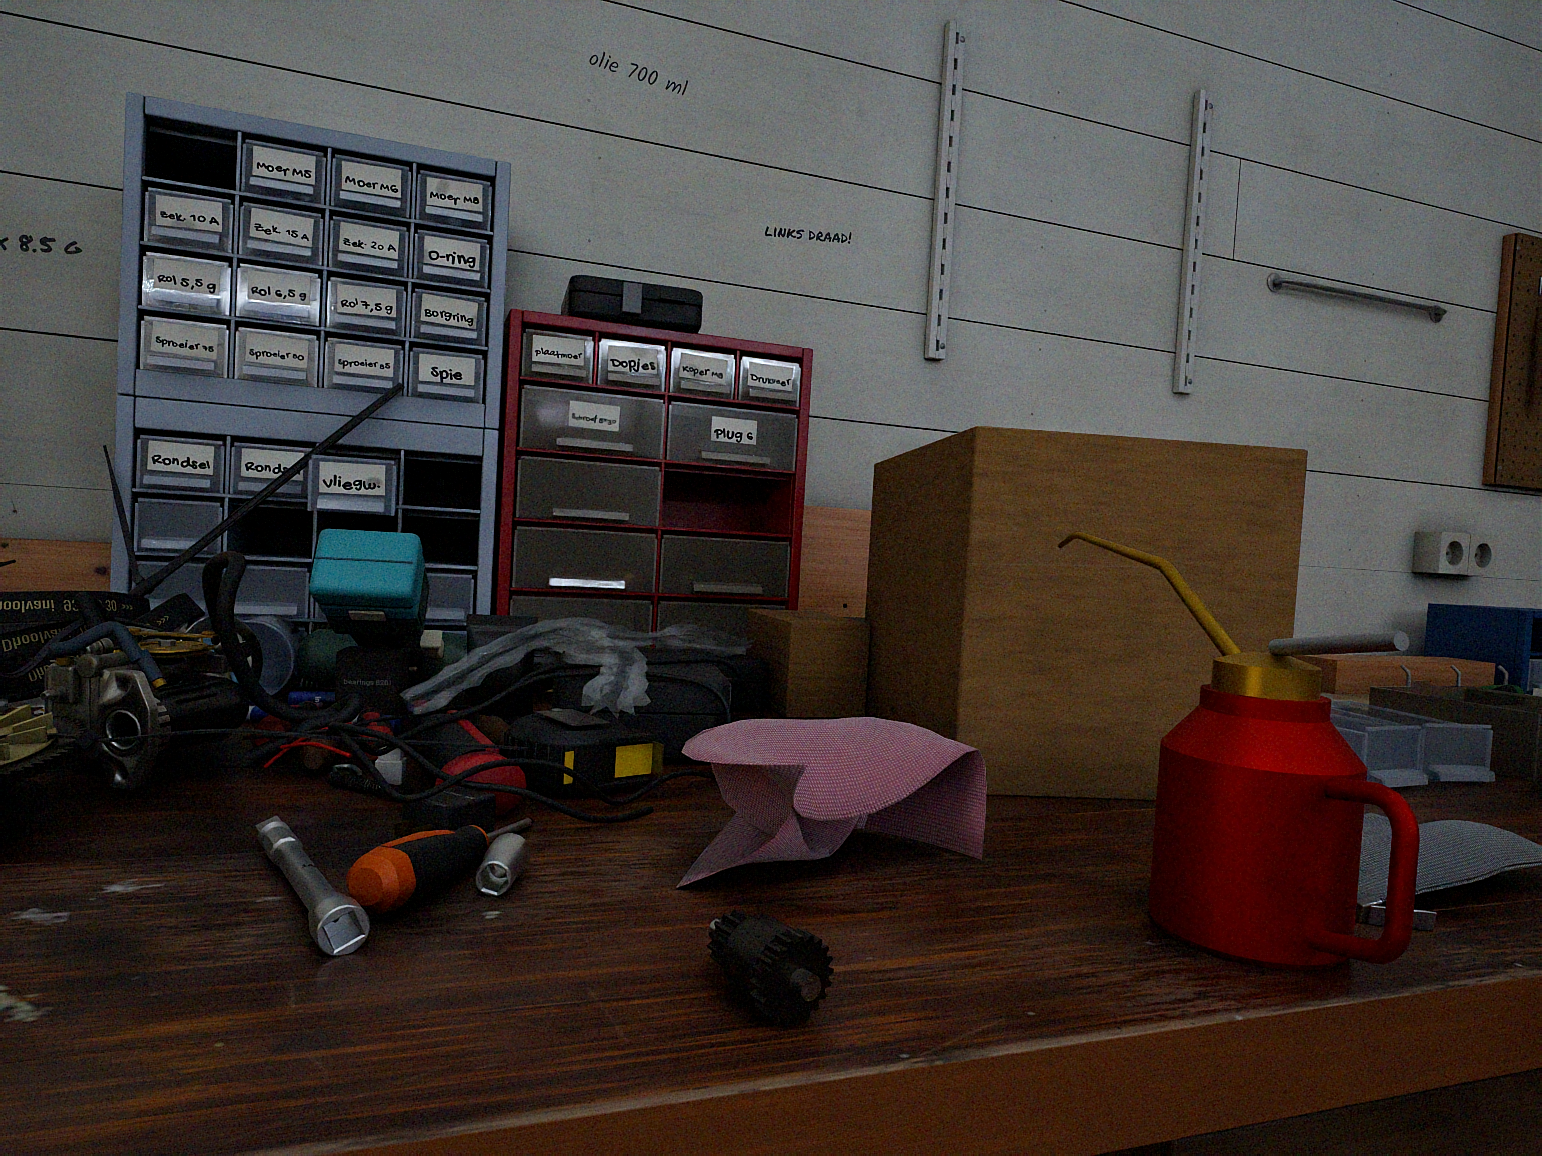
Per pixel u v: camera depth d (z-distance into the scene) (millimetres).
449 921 367
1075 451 606
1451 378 1573
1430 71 1519
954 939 378
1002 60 1260
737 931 314
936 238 1229
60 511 938
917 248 1234
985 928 391
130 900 369
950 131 1227
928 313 1240
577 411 926
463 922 367
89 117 928
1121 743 617
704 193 1136
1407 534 1559
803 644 845
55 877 388
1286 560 624
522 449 913
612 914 383
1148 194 1350
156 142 835
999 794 611
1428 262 1541
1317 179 1453
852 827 483
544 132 1071
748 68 1146
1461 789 712
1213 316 1401
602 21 1085
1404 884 330
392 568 674
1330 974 365
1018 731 610
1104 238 1330
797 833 417
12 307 915
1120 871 474
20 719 475
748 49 1144
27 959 317
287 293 835
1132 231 1345
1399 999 350
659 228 1120
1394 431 1536
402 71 1019
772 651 889
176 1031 278
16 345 918
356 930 341
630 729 583
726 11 1133
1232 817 371
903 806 509
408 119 1023
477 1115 246
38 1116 236
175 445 816
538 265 1076
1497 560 1635
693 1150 260
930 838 494
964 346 1265
